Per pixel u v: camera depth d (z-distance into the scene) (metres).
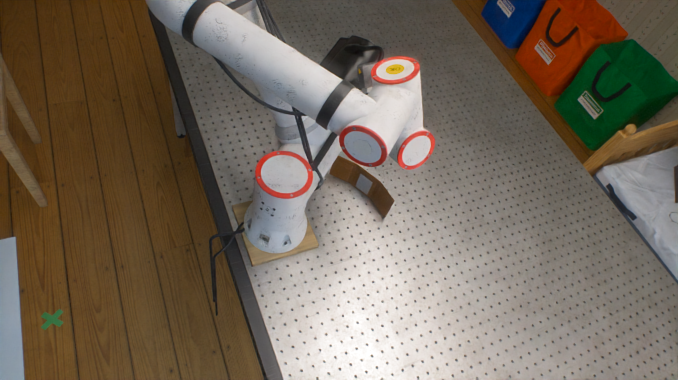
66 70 2.126
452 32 1.700
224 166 1.167
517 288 1.148
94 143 1.948
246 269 1.030
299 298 1.016
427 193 1.255
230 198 1.119
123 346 1.537
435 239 1.178
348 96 0.682
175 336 1.588
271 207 0.920
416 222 1.195
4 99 1.464
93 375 1.473
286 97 0.698
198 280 1.713
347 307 1.028
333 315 1.011
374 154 0.691
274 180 0.903
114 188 1.848
